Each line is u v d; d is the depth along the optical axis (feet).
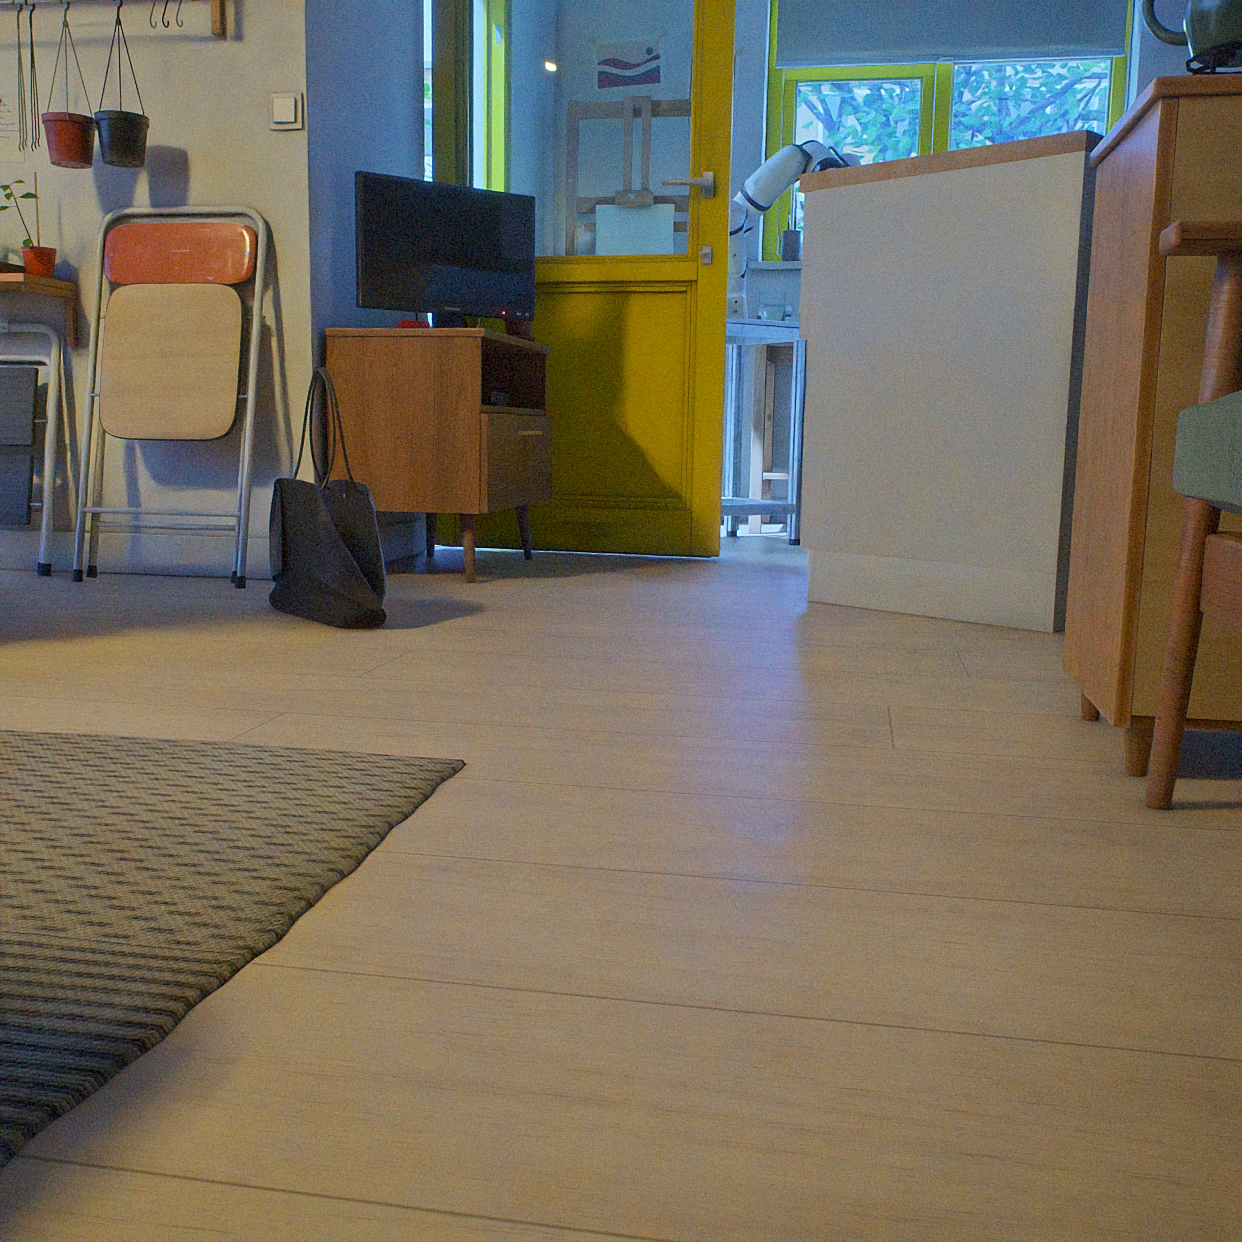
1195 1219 2.022
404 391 9.802
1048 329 7.841
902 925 3.210
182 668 6.388
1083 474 5.361
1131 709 4.543
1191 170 4.260
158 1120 2.259
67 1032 2.536
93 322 9.788
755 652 7.122
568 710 5.585
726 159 11.494
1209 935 3.178
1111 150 5.055
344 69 10.122
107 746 4.761
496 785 4.400
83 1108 2.294
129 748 4.737
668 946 3.055
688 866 3.617
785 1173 2.129
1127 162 4.738
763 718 5.492
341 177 10.155
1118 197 4.877
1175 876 3.601
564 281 12.029
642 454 12.176
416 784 4.326
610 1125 2.267
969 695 6.047
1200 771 4.739
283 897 3.276
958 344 8.285
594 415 12.242
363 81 10.513
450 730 5.182
